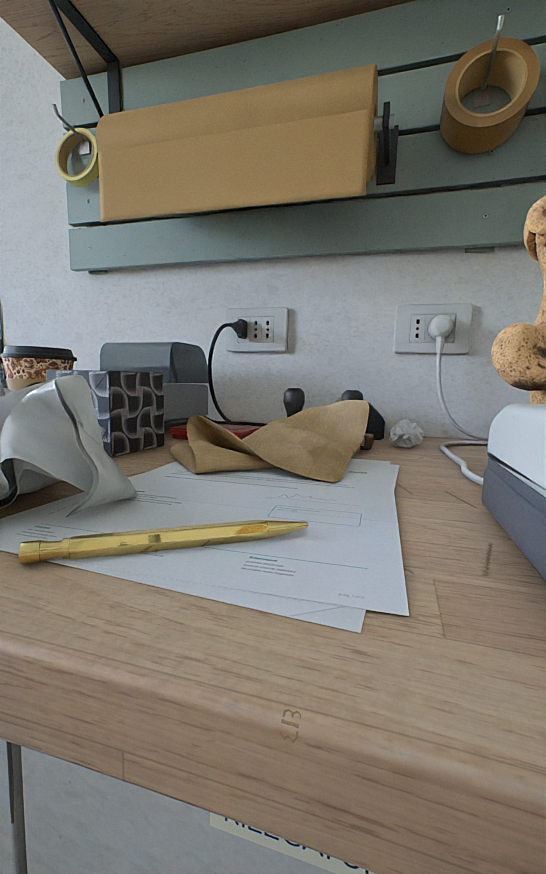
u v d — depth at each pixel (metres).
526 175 0.551
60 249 0.810
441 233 0.589
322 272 0.671
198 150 0.537
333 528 0.224
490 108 0.553
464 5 0.547
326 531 0.219
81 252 0.765
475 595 0.157
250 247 0.671
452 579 0.170
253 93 0.513
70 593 0.150
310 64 0.609
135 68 0.687
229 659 0.117
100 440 0.295
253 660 0.117
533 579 0.172
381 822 0.092
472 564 0.185
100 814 0.160
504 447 0.219
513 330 0.311
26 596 0.147
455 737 0.093
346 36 0.591
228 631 0.130
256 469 0.368
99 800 0.159
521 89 0.493
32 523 0.217
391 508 0.262
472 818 0.086
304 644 0.125
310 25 0.616
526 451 0.185
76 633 0.127
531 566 0.184
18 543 0.191
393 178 0.594
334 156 0.491
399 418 0.667
